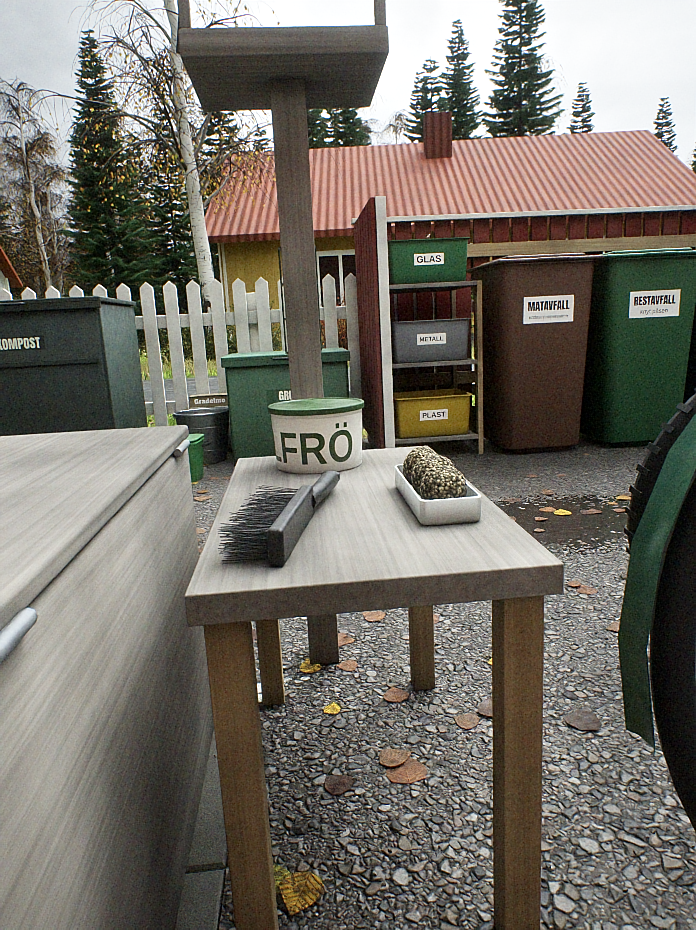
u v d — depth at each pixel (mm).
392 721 1115
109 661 573
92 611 538
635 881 779
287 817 909
